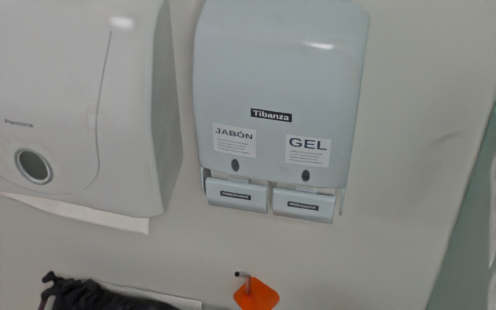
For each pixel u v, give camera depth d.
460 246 0.881
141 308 1.153
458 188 0.914
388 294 1.114
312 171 0.810
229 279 1.168
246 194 0.860
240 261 1.125
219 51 0.731
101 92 0.759
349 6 0.738
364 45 0.718
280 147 0.790
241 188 0.855
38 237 1.197
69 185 0.865
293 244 1.067
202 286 1.200
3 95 0.777
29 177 0.870
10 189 0.899
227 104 0.758
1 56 0.760
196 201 1.038
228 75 0.739
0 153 0.846
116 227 0.961
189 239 1.109
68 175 0.850
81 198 0.880
